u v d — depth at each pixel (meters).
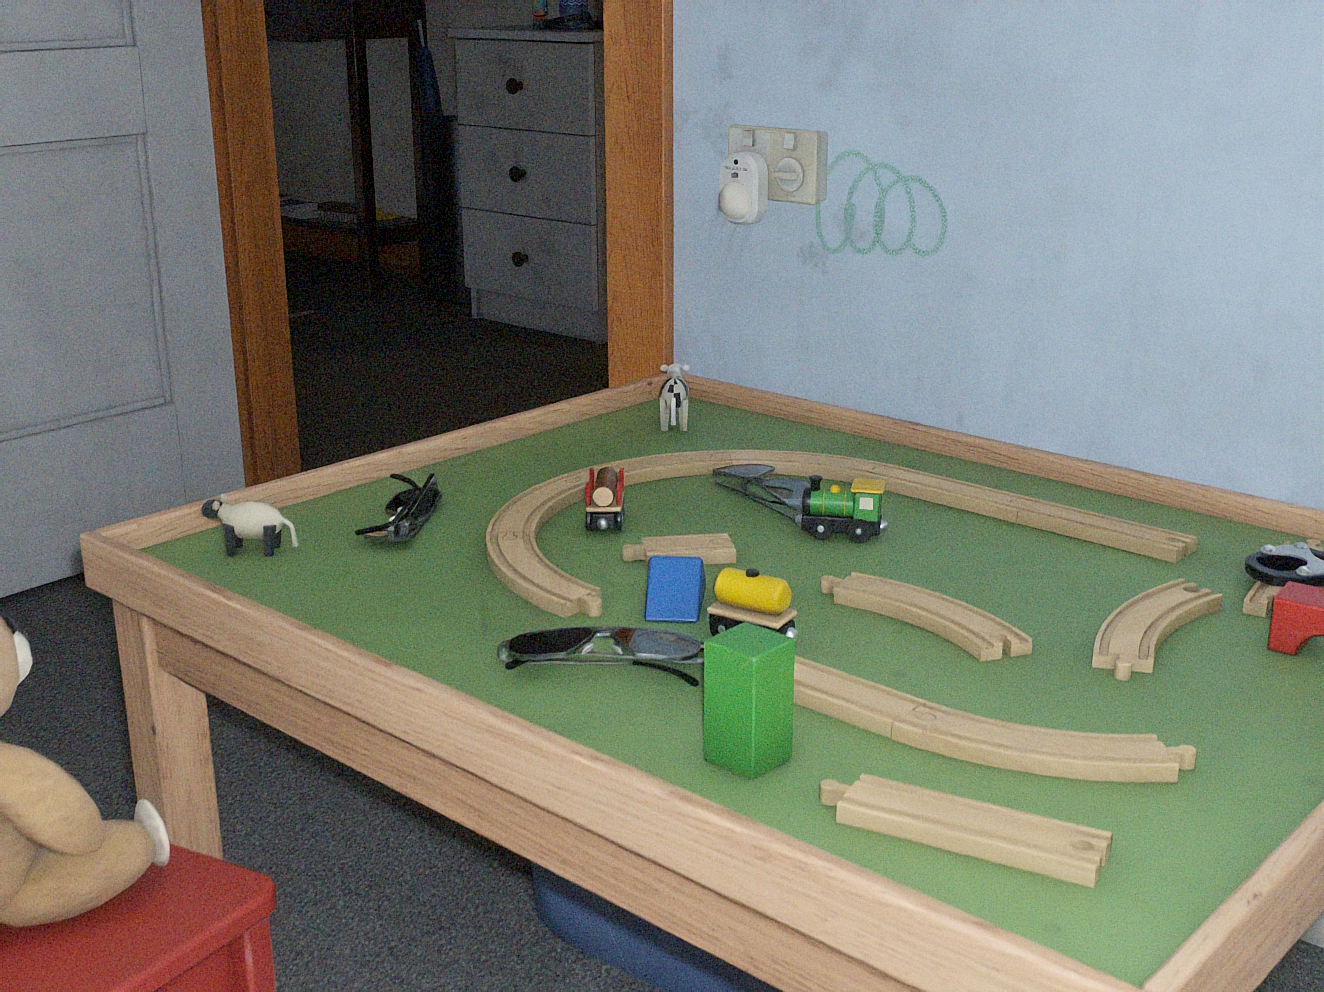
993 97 1.460
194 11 2.255
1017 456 1.490
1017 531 1.331
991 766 0.939
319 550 1.291
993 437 1.550
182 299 2.338
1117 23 1.363
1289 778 0.924
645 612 1.151
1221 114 1.322
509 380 3.424
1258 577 1.190
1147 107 1.363
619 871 0.942
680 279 1.776
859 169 1.579
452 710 0.979
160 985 0.954
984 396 1.545
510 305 3.949
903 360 1.599
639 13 1.699
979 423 1.557
